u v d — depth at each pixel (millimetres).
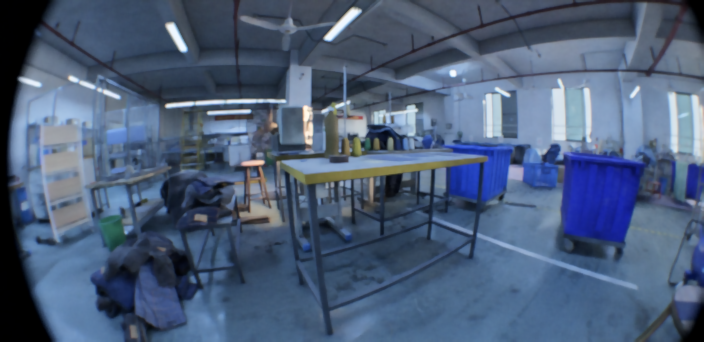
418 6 3131
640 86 2381
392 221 2135
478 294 943
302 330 749
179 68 3556
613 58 2570
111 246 733
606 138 3889
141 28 1897
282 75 7257
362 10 2763
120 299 410
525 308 738
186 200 865
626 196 714
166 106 8165
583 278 767
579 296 648
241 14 2912
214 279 997
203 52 3823
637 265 558
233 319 725
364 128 15698
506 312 755
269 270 1209
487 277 1080
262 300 913
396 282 911
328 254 1179
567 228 1119
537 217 1882
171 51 3287
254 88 7972
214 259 1218
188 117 9093
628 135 2897
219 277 1030
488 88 7735
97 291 313
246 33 3696
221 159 6561
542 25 2802
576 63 3844
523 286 911
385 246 1608
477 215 1281
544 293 794
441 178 4431
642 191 1609
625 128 2984
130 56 2528
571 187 1116
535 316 660
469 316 794
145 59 2869
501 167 2302
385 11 2893
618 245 741
